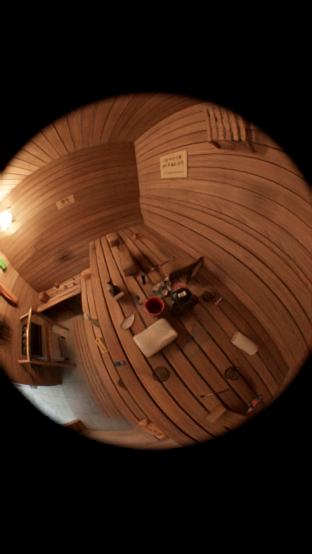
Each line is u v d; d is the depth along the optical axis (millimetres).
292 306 169
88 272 1396
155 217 1178
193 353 416
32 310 645
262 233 307
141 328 549
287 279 208
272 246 275
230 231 473
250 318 468
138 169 959
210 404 159
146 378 341
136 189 1216
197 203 613
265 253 313
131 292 730
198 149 305
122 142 590
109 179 932
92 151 533
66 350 982
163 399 242
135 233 1275
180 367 371
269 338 305
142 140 539
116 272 880
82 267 1554
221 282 728
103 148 565
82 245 1336
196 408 163
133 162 882
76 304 1619
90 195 956
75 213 997
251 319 460
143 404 220
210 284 732
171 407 197
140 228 1485
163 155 543
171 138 349
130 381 326
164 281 745
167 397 249
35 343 485
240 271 506
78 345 1089
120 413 385
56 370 637
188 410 163
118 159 772
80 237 1245
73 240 1205
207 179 428
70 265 1397
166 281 751
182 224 835
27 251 776
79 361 905
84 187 840
